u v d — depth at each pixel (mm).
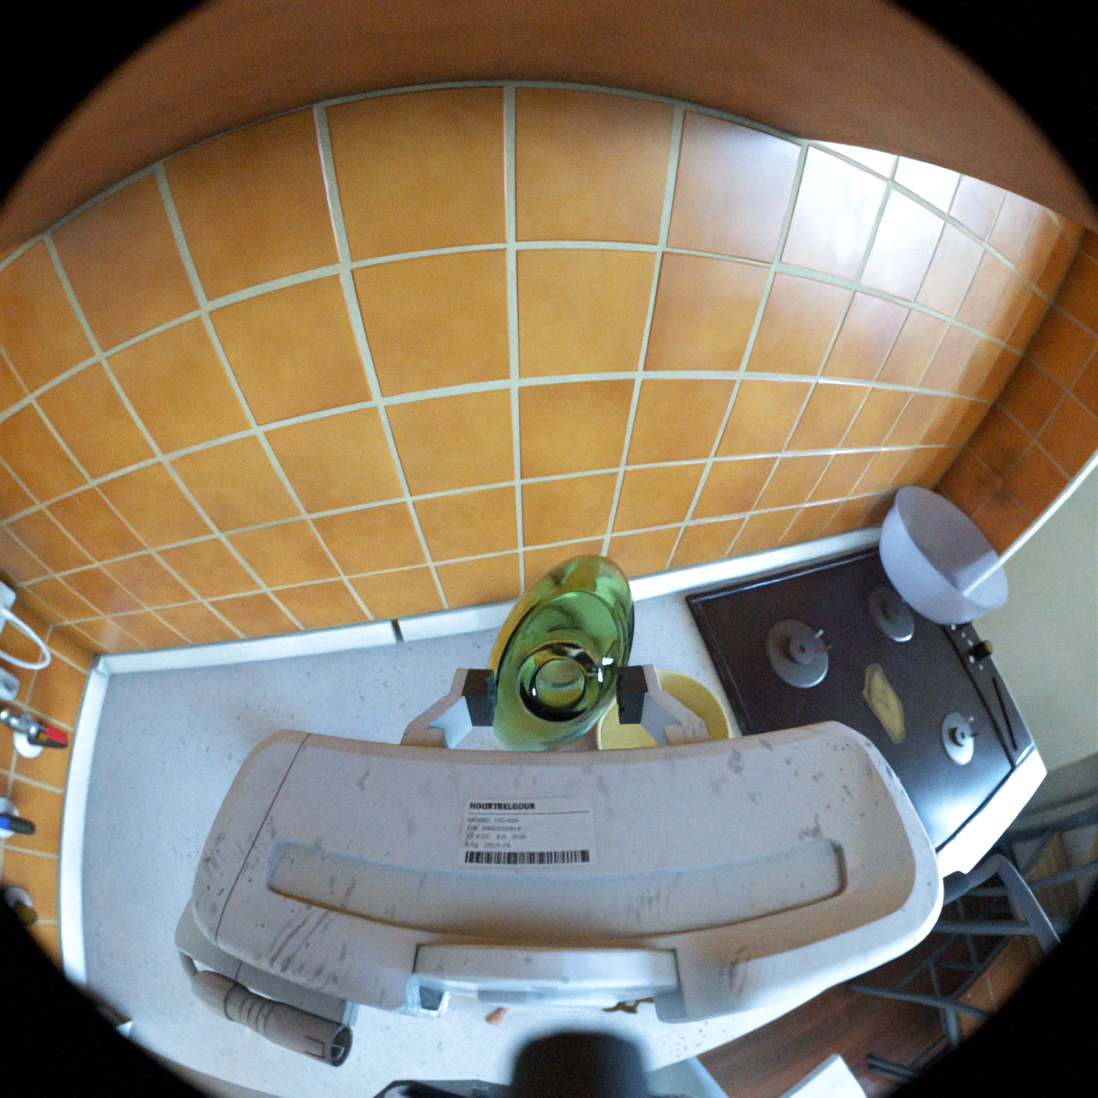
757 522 505
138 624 377
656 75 101
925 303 260
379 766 100
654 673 144
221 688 436
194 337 182
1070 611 599
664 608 543
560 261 215
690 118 147
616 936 60
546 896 69
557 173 171
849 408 365
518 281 221
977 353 317
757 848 72
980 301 254
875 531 616
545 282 225
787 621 520
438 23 54
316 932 55
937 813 324
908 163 152
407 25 52
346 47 58
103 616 346
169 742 375
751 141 157
